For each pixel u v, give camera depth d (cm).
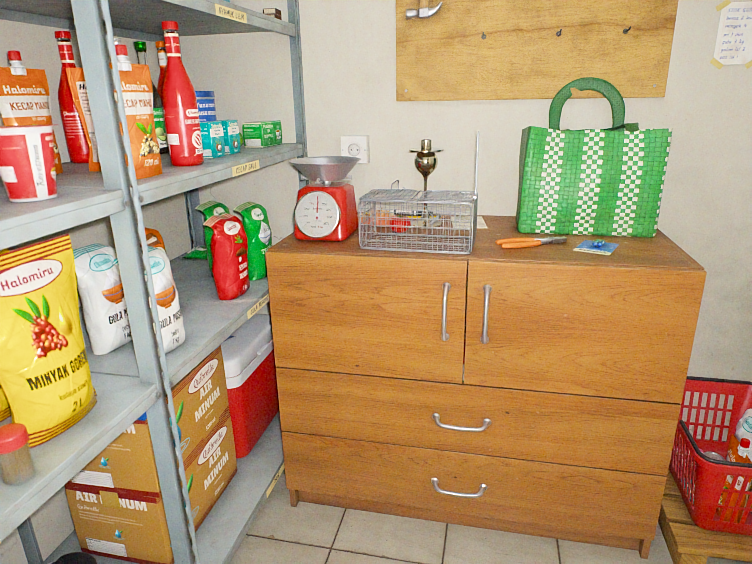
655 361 118.8
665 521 144.1
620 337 118.7
